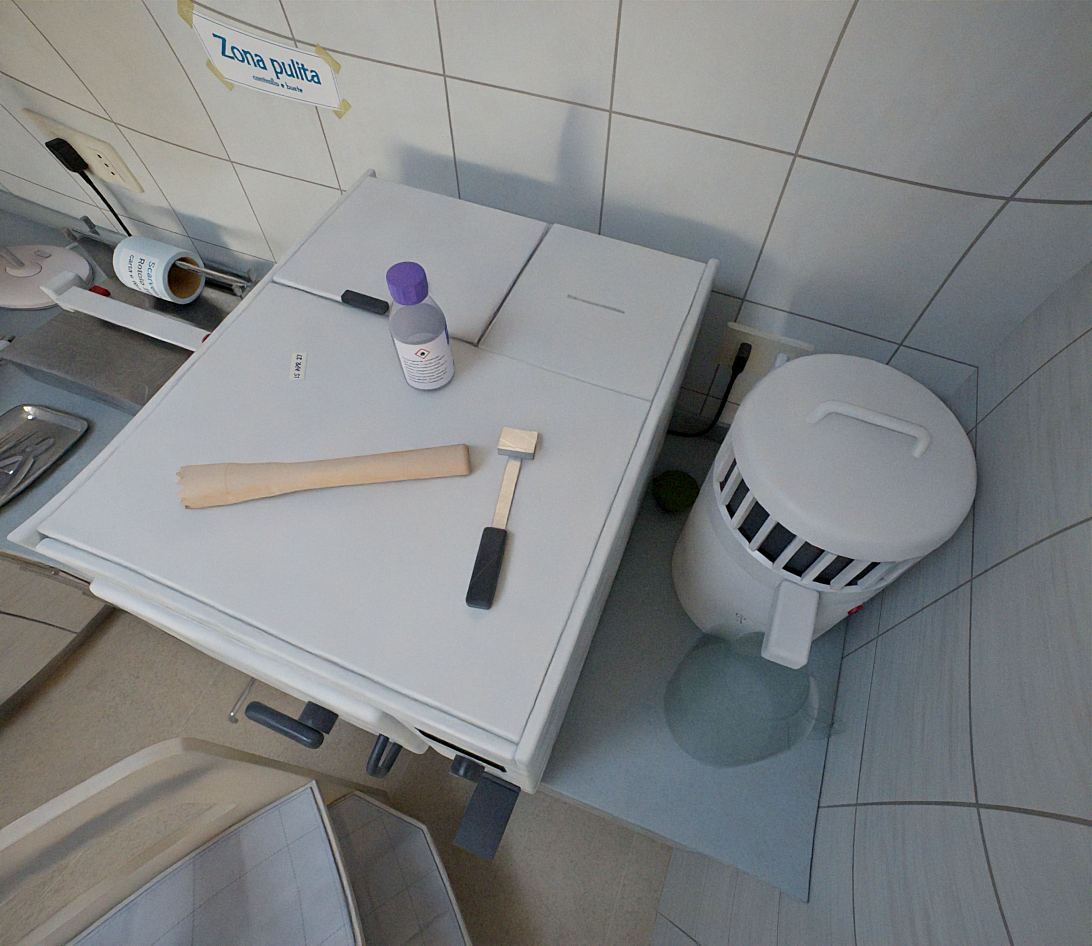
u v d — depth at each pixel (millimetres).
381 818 1211
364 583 473
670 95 617
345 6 671
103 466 524
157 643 1716
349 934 911
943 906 505
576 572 480
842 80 551
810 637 587
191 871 952
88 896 876
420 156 795
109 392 984
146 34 816
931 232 627
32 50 930
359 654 444
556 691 435
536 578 477
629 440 548
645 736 785
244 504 508
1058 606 469
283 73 768
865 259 679
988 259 629
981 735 502
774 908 784
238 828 978
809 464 563
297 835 970
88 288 1077
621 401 571
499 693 432
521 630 455
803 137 601
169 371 1004
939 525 535
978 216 600
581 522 504
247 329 612
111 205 1154
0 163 1188
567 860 1458
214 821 914
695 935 1072
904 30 515
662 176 693
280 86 785
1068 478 506
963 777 508
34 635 1511
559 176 743
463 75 682
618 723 793
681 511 960
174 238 1162
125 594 559
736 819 735
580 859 1459
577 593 474
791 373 624
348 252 669
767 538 613
